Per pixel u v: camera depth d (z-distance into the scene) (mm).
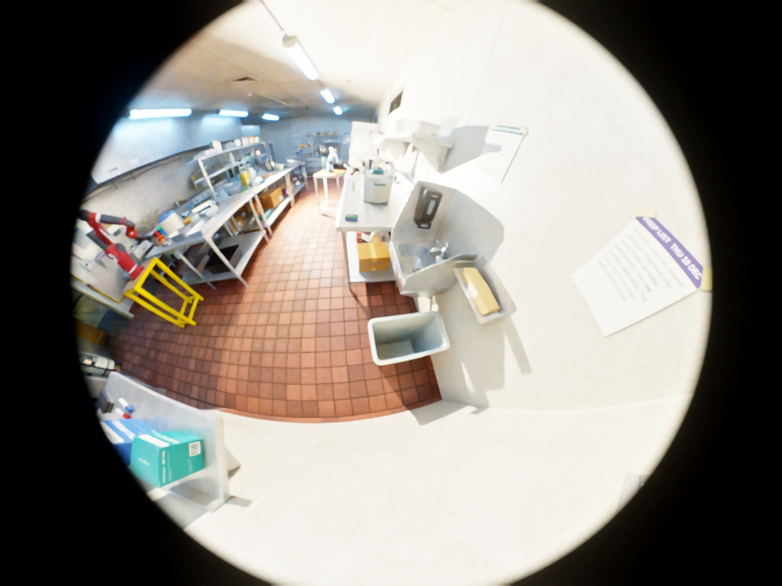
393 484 191
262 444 316
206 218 770
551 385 269
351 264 1663
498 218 501
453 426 481
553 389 257
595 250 167
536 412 281
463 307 799
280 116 2700
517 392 398
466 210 686
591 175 118
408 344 1398
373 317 1531
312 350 1207
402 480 204
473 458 224
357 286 1733
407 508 106
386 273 1665
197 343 811
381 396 1077
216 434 107
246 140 1254
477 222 627
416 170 1182
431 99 635
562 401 211
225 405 624
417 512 92
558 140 155
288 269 1704
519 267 440
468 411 591
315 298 1538
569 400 189
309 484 165
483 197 552
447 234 895
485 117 355
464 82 321
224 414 487
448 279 795
